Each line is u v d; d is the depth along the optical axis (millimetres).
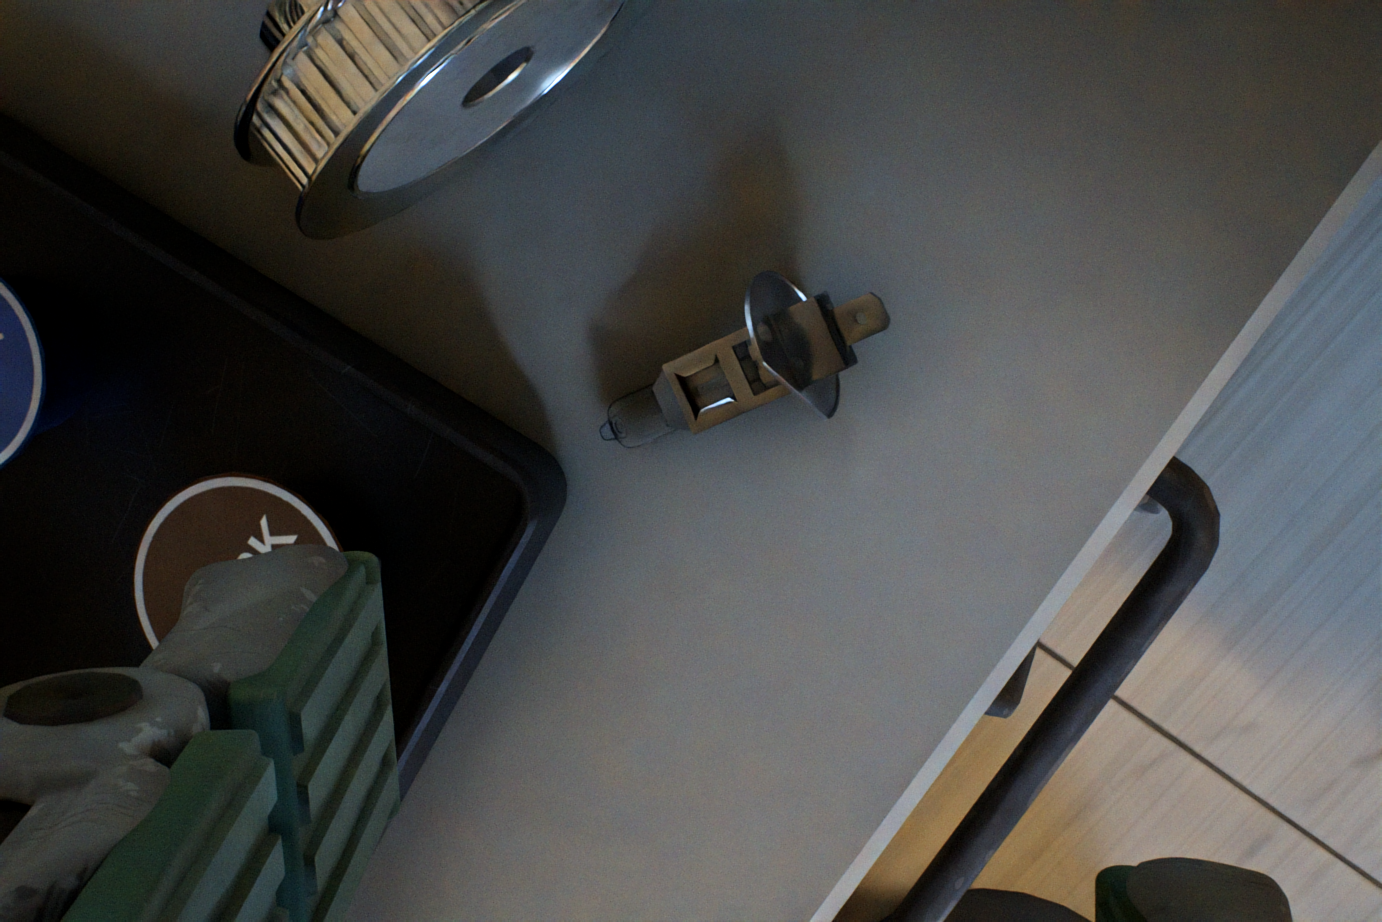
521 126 339
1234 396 1158
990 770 1217
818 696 343
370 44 275
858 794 344
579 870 357
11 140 346
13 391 333
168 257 337
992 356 329
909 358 332
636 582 348
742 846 349
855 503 337
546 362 346
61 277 360
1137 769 1197
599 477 347
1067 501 330
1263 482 1160
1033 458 330
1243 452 1161
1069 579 332
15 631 371
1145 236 322
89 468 363
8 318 332
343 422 351
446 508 349
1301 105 314
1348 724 1167
